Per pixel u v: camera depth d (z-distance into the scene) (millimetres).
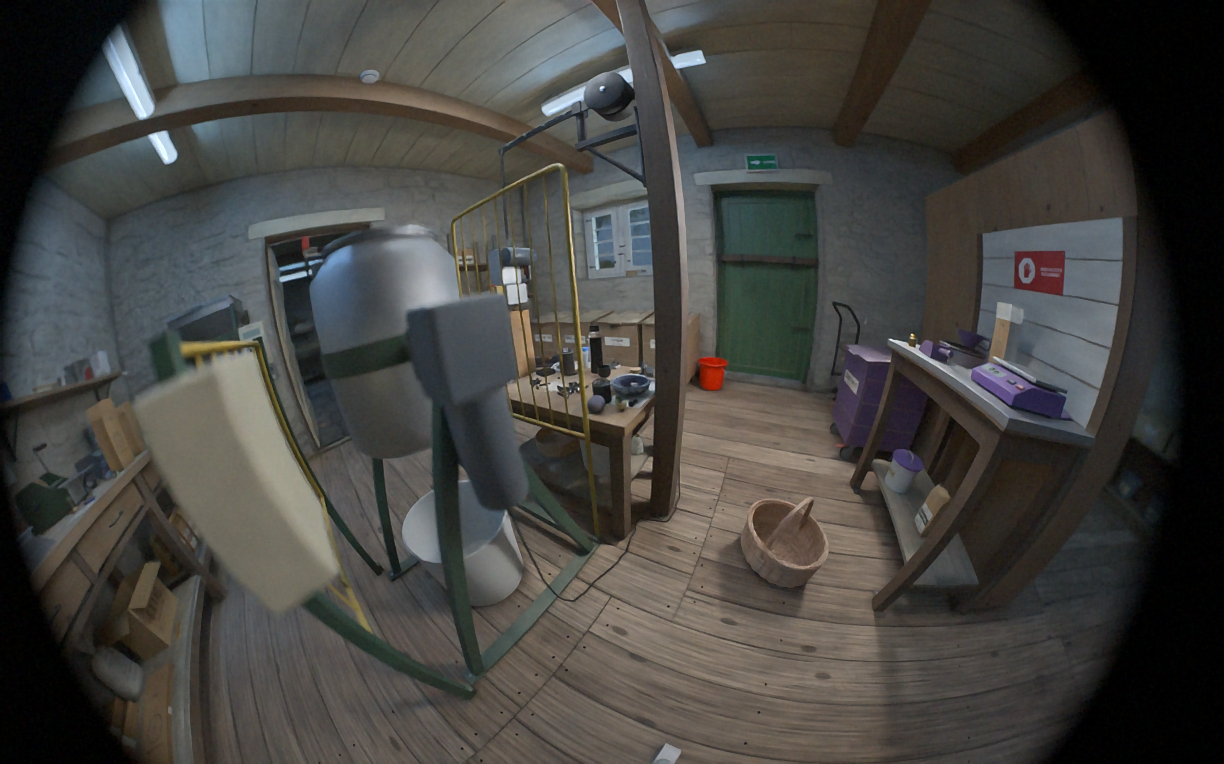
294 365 1832
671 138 639
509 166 2573
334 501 1211
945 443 611
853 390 1203
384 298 415
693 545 997
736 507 1152
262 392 166
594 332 1267
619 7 385
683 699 419
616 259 3228
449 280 558
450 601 480
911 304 1324
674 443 1021
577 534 899
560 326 2968
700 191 2172
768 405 2105
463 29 520
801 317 2299
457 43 616
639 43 468
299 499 167
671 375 934
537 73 1064
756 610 648
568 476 1256
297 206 1136
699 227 2330
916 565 325
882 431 868
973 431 249
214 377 71
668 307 855
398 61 574
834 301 1724
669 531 1092
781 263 2231
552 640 659
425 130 1414
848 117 797
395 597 731
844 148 1171
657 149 658
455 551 467
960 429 543
